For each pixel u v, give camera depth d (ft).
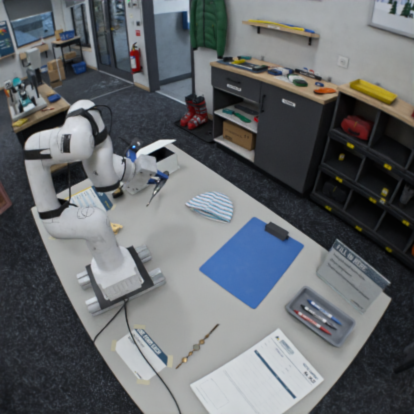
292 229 3.288
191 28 8.334
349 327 2.278
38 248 6.055
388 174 5.968
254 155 7.662
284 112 6.098
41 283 5.333
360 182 5.703
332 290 2.651
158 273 2.733
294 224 6.613
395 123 5.190
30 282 5.323
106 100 12.845
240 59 6.735
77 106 1.794
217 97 7.942
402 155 4.915
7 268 5.541
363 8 4.305
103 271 2.383
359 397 3.505
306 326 2.383
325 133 5.989
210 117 10.657
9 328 4.406
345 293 2.545
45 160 1.713
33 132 6.193
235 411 1.800
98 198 3.734
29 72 6.592
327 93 5.430
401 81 4.603
